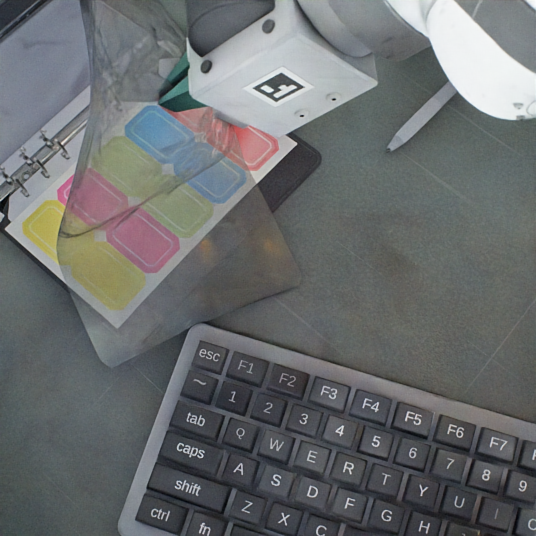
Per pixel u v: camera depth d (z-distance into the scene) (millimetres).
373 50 334
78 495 499
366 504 475
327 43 344
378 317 540
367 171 581
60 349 536
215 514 479
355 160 585
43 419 518
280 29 334
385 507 471
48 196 565
